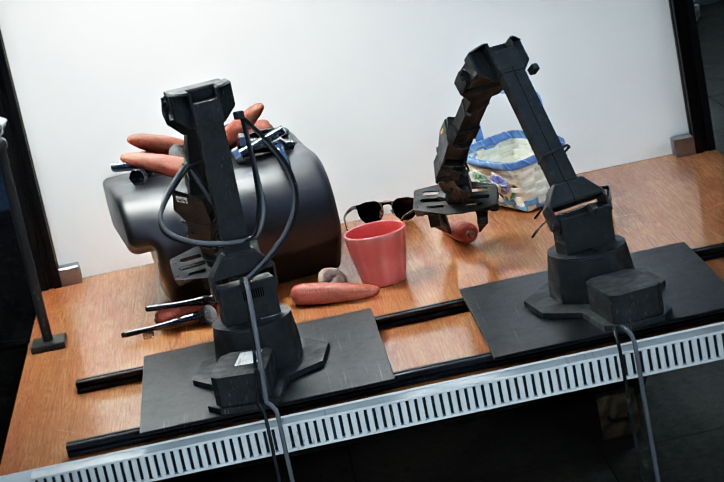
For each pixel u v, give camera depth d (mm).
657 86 4024
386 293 3510
